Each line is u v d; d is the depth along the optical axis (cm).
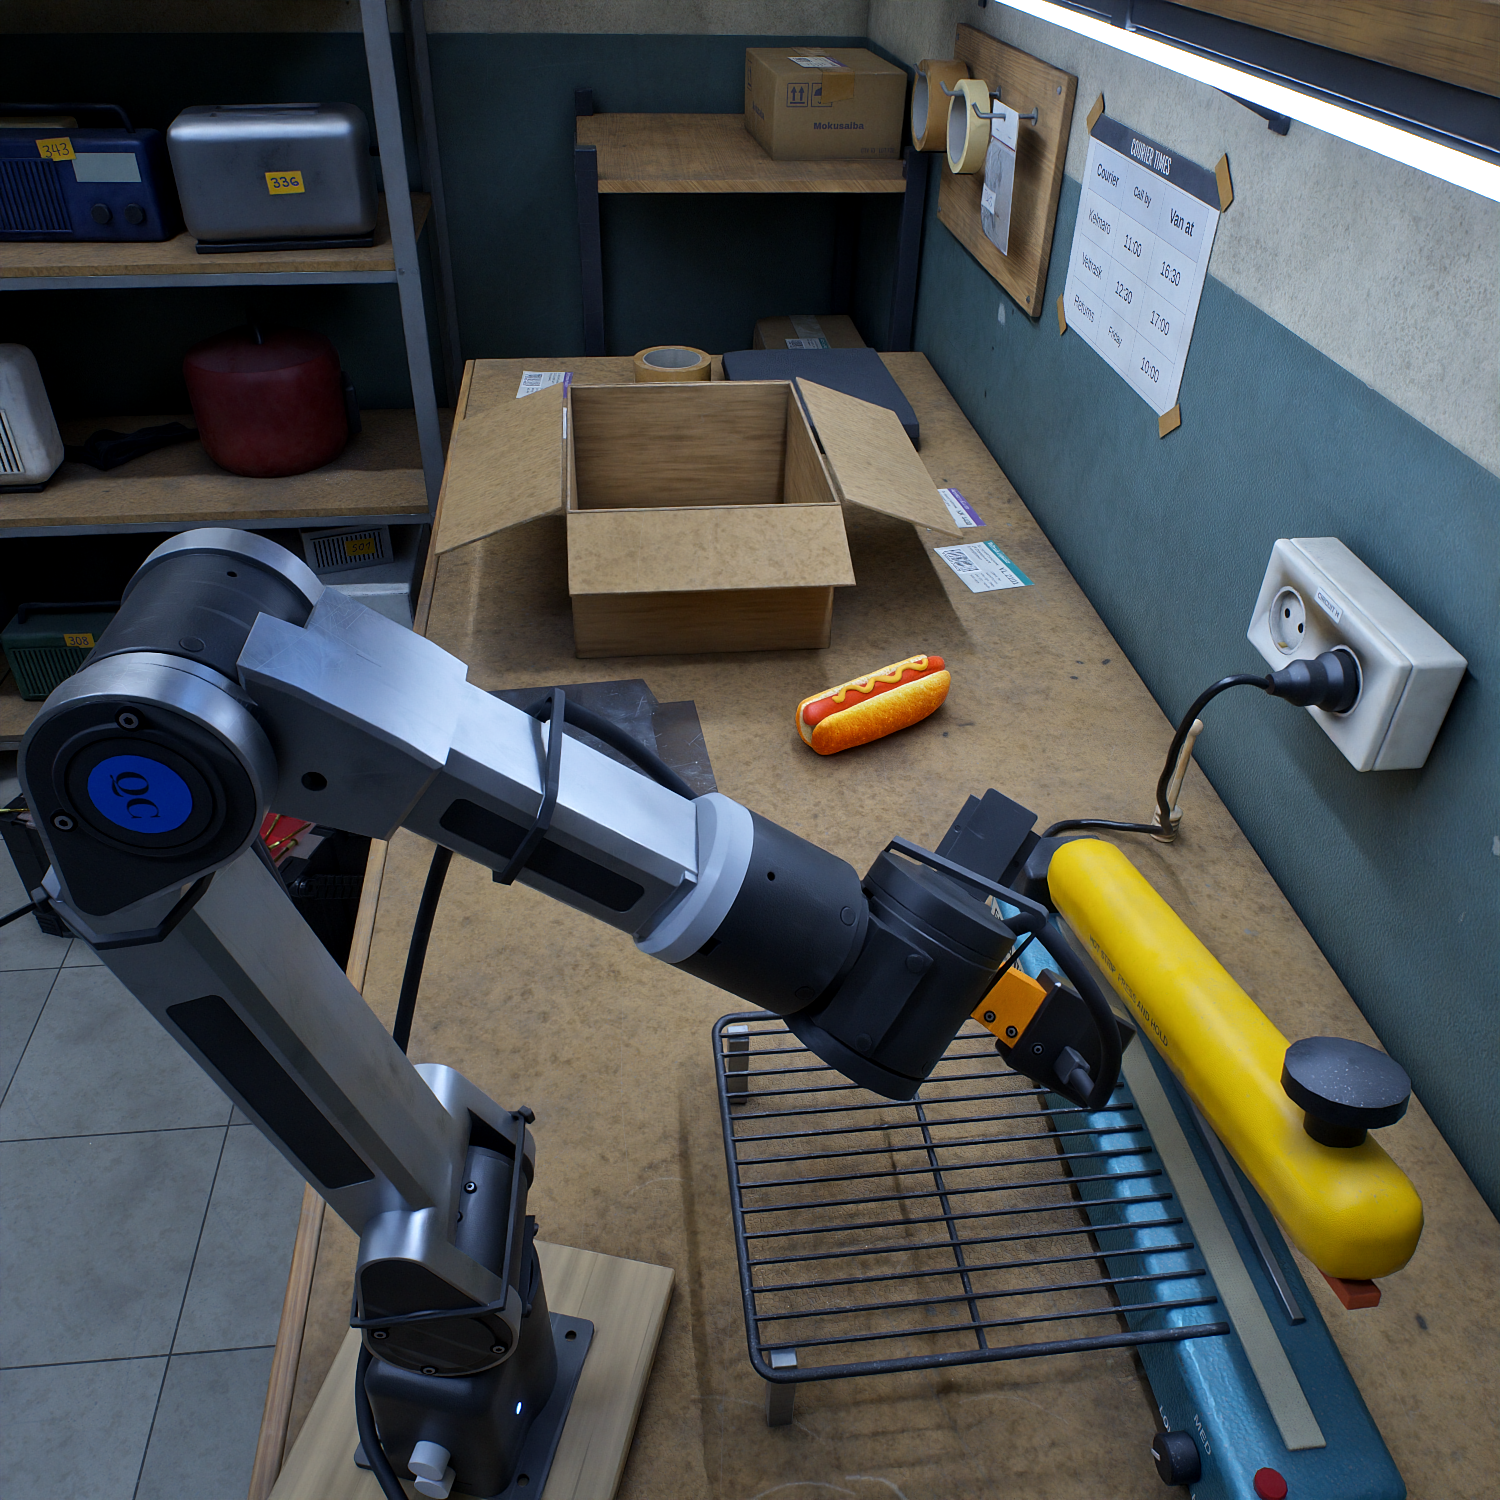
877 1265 66.8
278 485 212.1
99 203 184.5
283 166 178.5
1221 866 93.7
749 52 194.8
